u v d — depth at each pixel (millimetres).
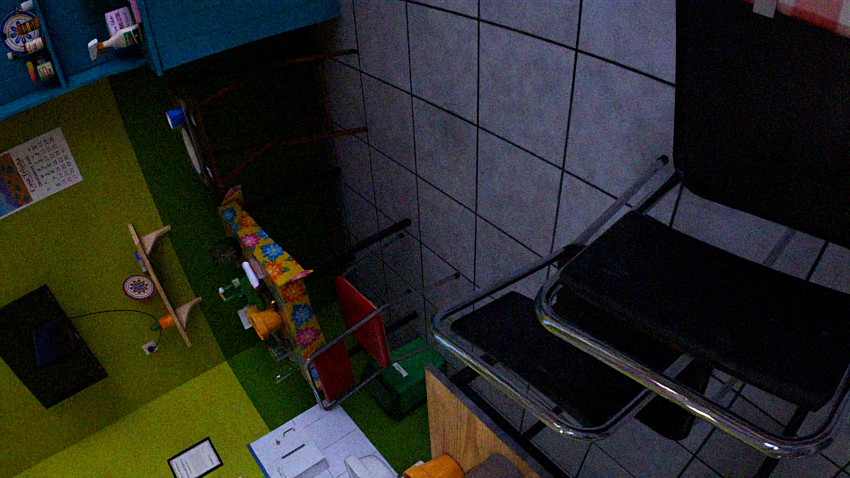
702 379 930
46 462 2740
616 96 1329
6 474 2584
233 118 2597
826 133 559
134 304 2737
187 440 2930
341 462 2826
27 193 2046
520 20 1467
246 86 2550
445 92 1921
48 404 2438
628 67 1254
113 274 2562
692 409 465
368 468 2401
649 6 1120
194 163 2324
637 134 1331
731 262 574
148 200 2505
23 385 2450
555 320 601
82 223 2313
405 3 1854
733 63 625
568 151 1567
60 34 1808
